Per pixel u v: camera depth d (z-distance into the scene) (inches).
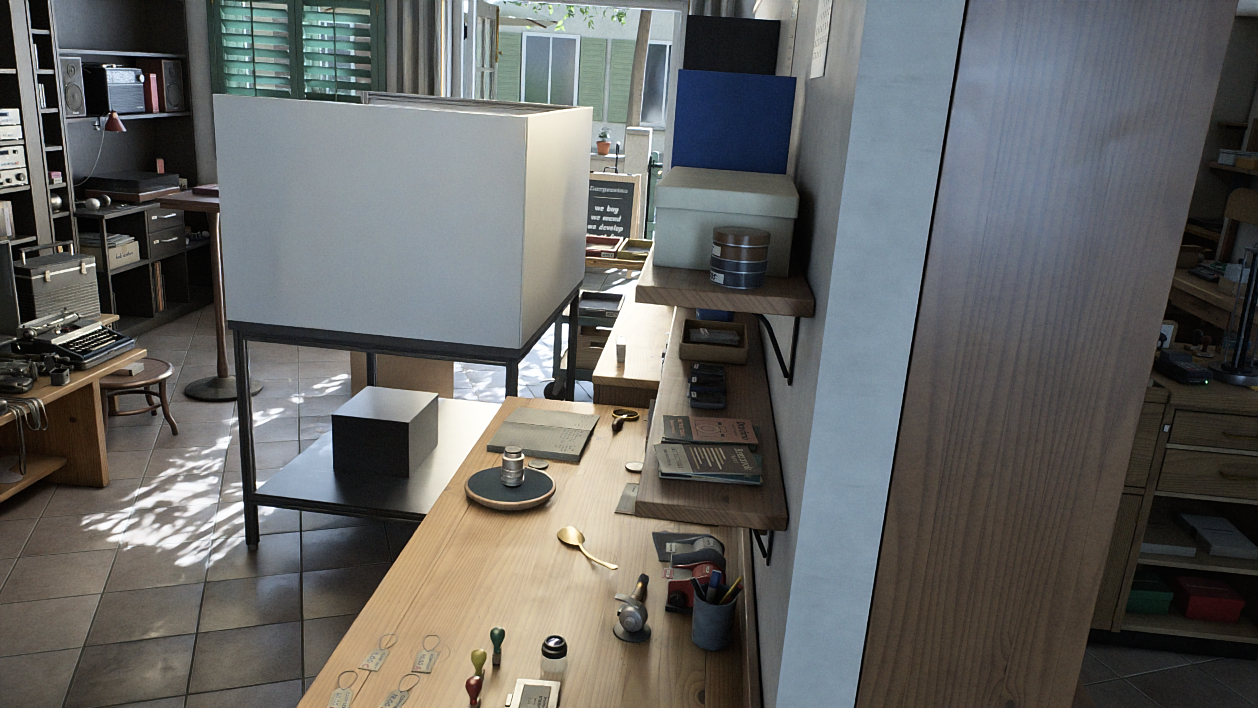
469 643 62.52
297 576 126.12
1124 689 113.82
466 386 204.78
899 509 44.48
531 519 80.27
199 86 247.93
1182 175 39.10
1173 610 124.92
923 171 40.01
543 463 91.12
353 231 115.99
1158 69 38.04
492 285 115.65
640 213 373.97
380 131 112.04
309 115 112.60
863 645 46.71
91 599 117.80
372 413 136.98
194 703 100.45
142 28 241.76
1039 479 43.42
